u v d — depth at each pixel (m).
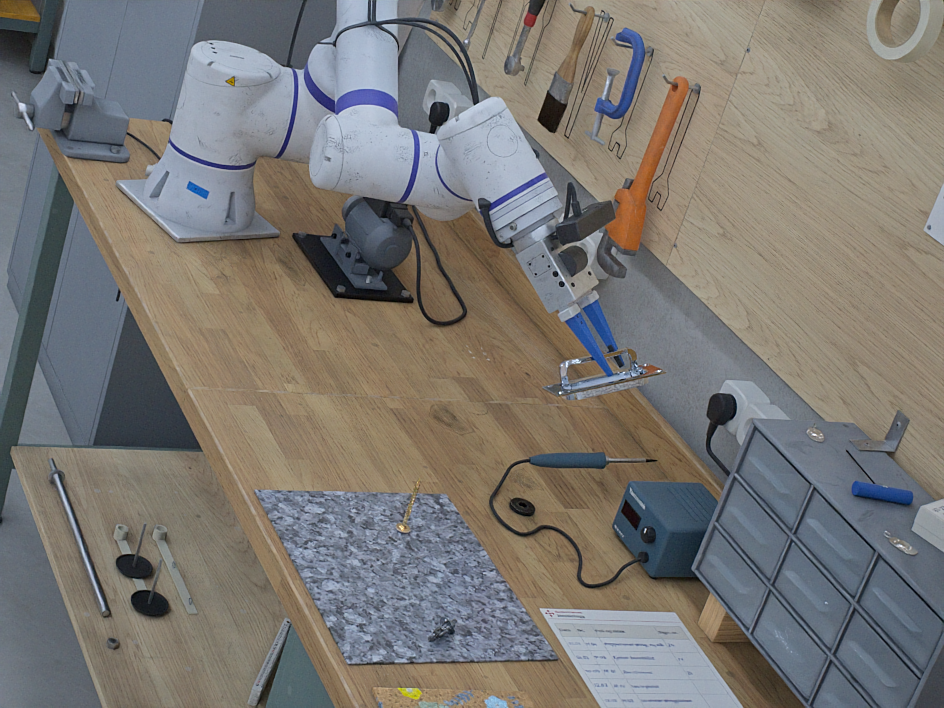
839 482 2.298
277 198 3.427
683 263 2.873
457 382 2.945
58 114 3.340
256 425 2.650
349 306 3.091
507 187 2.358
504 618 2.370
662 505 2.574
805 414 2.639
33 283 3.605
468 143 2.366
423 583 2.392
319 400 2.768
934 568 2.162
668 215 2.919
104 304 4.036
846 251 2.539
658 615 2.478
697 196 2.855
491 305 3.251
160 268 3.028
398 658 2.230
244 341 2.875
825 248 2.578
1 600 3.607
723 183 2.799
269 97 3.135
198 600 3.457
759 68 2.743
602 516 2.682
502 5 3.446
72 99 3.299
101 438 4.031
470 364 3.016
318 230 3.344
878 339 2.468
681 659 2.397
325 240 3.271
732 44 2.807
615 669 2.336
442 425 2.801
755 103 2.745
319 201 3.468
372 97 2.485
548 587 2.470
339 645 2.222
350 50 2.530
